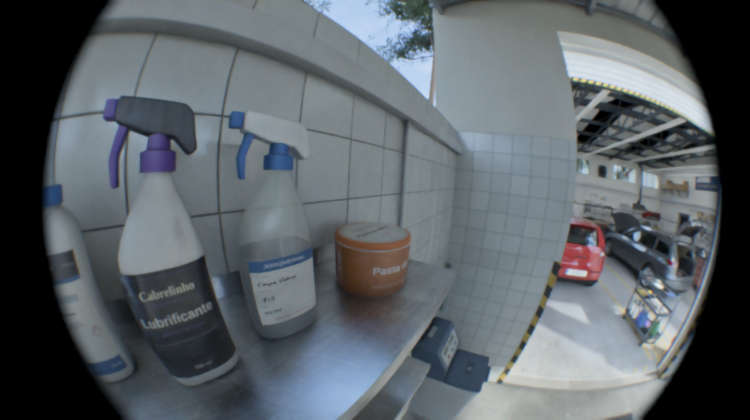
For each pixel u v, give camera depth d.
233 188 0.254
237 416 0.070
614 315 1.445
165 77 0.122
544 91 0.999
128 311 0.086
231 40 0.174
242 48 0.203
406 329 0.234
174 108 0.086
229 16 0.142
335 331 0.222
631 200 4.533
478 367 0.911
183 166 0.181
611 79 0.705
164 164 0.087
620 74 0.611
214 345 0.108
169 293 0.082
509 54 1.086
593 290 2.393
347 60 0.357
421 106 0.795
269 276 0.177
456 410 0.795
